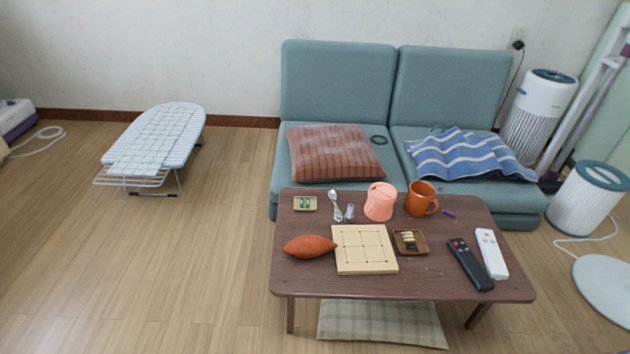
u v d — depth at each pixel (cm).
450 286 86.4
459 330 107.8
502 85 167.0
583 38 167.8
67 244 127.5
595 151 168.4
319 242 88.8
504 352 102.5
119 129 195.7
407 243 95.8
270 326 106.2
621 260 133.8
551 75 162.2
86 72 182.9
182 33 169.5
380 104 172.3
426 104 172.1
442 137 154.9
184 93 190.6
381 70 163.6
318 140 141.1
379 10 161.6
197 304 110.9
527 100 166.0
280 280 85.6
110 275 117.8
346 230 98.0
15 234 129.9
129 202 147.6
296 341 102.8
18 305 106.7
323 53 159.7
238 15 163.8
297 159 133.3
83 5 161.0
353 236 96.3
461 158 139.9
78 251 125.2
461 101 171.2
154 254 126.1
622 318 110.4
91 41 172.1
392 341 101.3
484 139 154.6
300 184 133.7
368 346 102.5
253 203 151.0
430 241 98.5
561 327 109.7
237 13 163.2
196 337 102.1
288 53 159.7
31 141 181.8
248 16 164.1
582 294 119.2
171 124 162.0
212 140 190.8
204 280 118.3
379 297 83.3
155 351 98.1
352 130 148.9
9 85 187.9
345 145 140.3
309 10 162.1
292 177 129.7
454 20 163.9
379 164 133.8
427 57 160.3
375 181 137.5
